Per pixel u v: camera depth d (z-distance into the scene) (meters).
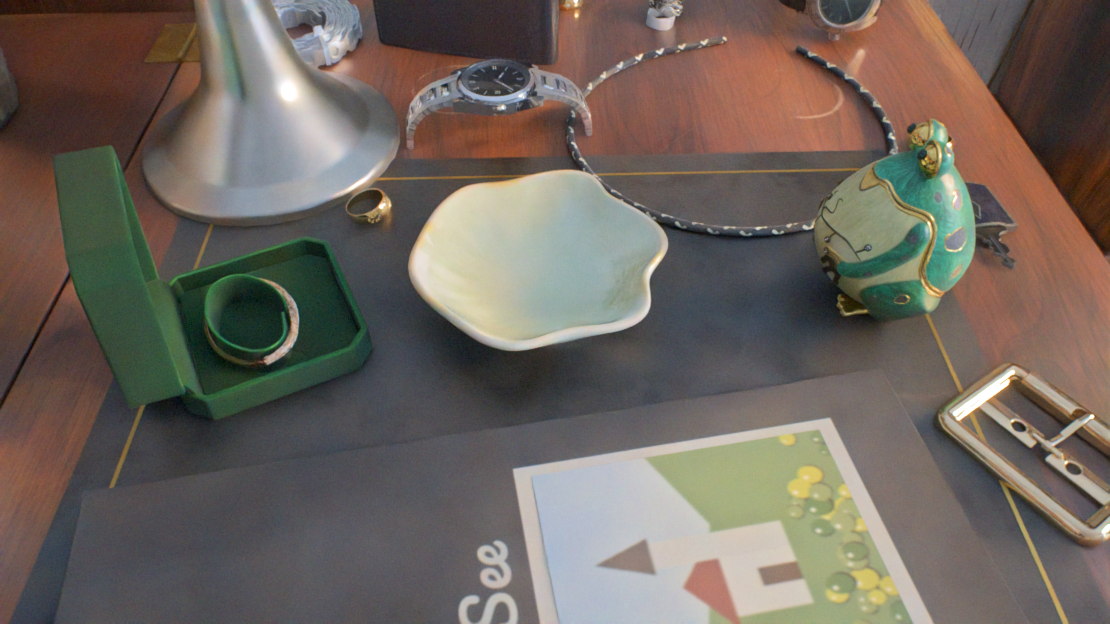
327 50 0.473
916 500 0.272
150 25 0.515
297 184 0.390
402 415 0.312
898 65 0.479
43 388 0.322
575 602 0.249
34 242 0.380
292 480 0.278
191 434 0.307
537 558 0.259
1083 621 0.258
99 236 0.255
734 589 0.251
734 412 0.296
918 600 0.249
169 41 0.499
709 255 0.371
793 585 0.252
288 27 0.511
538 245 0.360
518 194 0.363
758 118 0.444
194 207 0.385
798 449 0.285
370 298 0.354
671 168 0.414
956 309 0.348
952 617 0.245
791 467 0.280
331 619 0.246
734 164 0.416
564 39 0.501
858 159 0.418
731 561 0.257
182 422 0.310
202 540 0.263
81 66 0.482
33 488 0.292
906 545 0.261
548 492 0.274
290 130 0.390
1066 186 1.325
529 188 0.363
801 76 0.472
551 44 0.472
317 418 0.311
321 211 0.392
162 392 0.289
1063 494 0.289
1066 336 0.338
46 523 0.283
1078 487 0.290
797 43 0.497
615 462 0.282
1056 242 0.377
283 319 0.320
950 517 0.268
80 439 0.306
